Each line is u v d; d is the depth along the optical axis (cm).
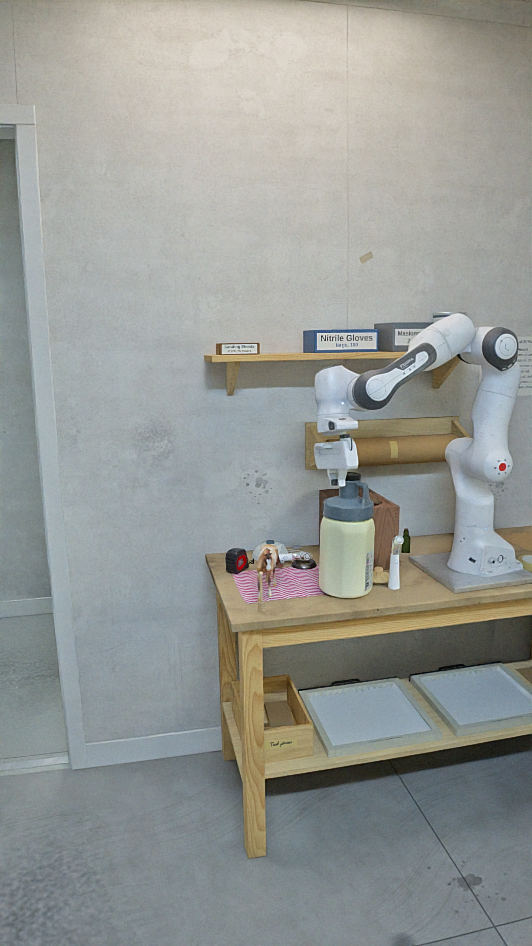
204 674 218.8
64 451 194.6
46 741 230.6
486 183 205.3
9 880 167.3
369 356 188.8
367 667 231.7
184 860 174.8
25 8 168.4
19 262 308.2
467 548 182.1
